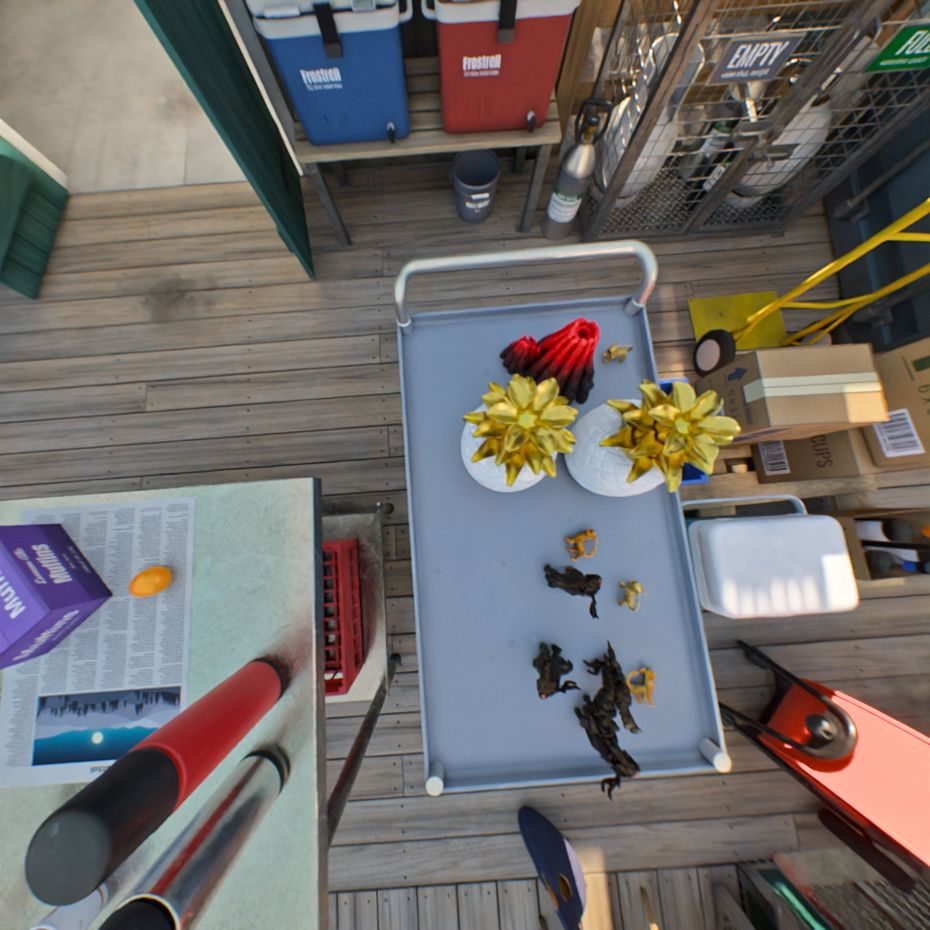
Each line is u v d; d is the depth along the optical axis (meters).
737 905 1.117
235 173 1.658
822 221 1.577
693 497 1.256
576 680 0.522
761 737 1.041
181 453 1.455
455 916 1.194
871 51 1.134
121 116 1.718
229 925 0.472
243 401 1.486
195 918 0.327
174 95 1.732
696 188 1.483
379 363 1.508
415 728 1.285
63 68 1.767
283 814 0.491
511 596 0.541
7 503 0.564
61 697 0.519
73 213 1.638
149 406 1.488
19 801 0.499
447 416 0.586
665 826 1.226
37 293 1.556
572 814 1.236
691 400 0.333
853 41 0.864
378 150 1.174
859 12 0.845
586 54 1.283
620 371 0.594
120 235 1.616
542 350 0.541
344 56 0.949
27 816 0.496
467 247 1.582
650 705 0.499
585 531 0.555
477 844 1.226
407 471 0.551
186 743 0.344
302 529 0.551
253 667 0.489
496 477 0.430
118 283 1.579
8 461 1.460
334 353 1.513
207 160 1.672
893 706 1.274
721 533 0.906
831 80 1.131
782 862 1.203
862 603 1.329
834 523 0.906
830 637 1.312
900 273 1.321
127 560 0.548
